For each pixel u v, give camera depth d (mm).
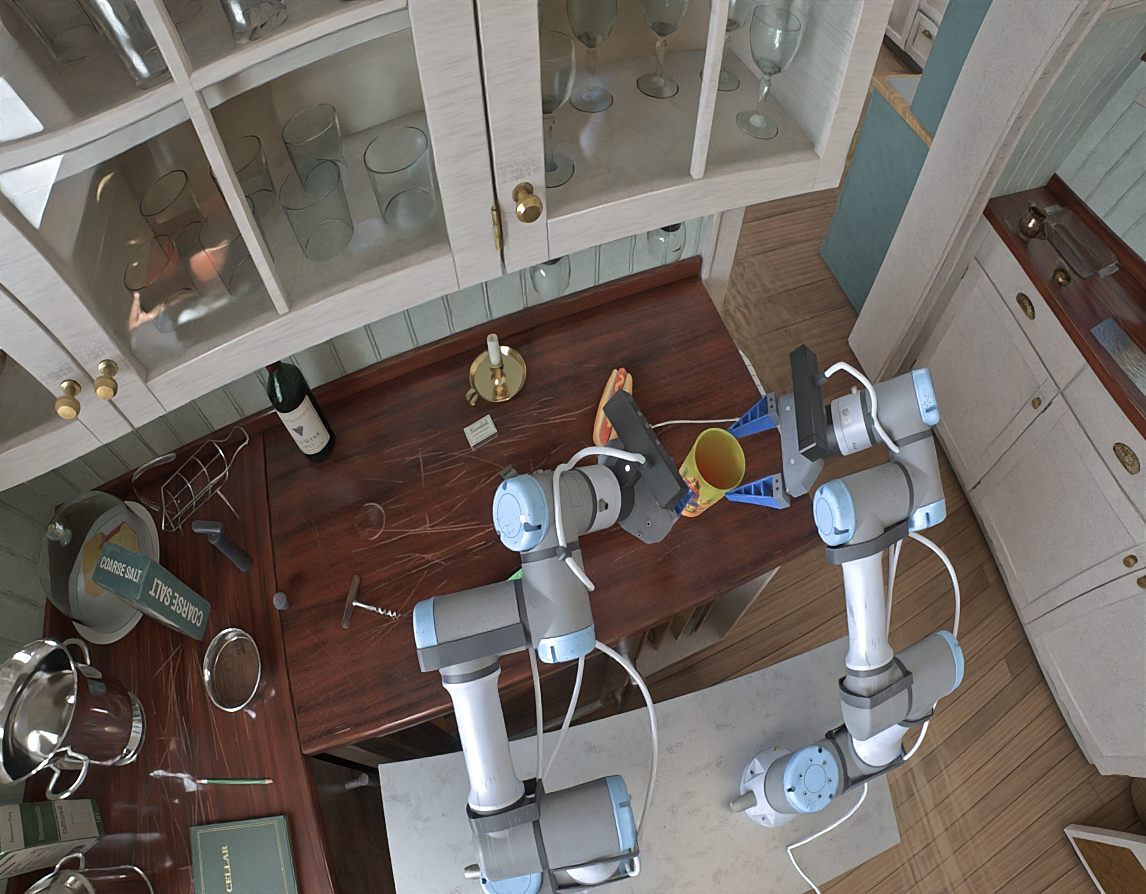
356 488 1123
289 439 1172
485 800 557
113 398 564
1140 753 1377
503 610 567
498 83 502
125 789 849
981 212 1544
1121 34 1169
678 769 962
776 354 2383
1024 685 1740
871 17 550
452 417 1188
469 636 561
